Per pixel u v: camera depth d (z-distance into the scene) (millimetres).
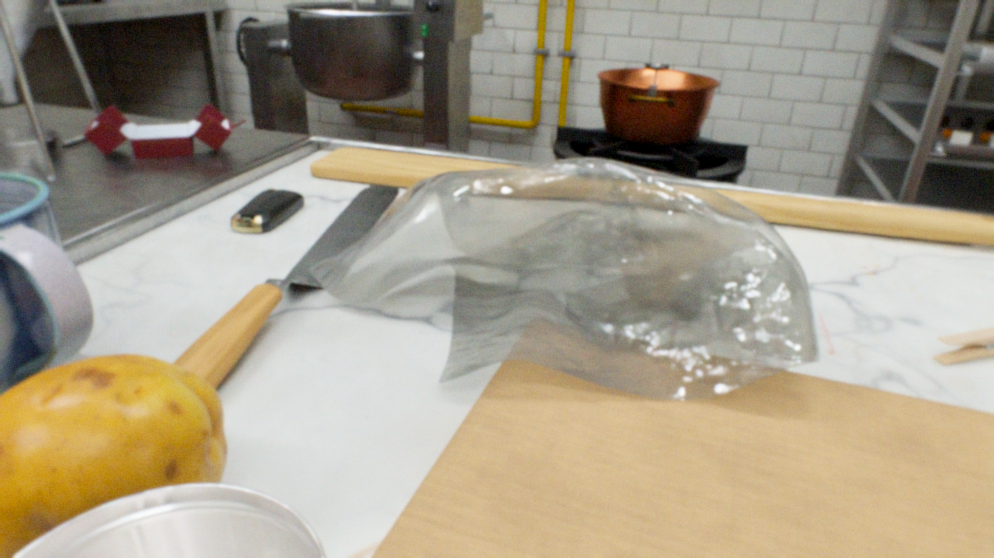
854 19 1981
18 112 770
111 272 437
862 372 363
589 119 2320
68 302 276
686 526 254
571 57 2252
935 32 1939
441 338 378
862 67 2027
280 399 322
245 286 426
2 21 516
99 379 212
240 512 193
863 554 245
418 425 308
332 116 2589
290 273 441
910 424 316
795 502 267
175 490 190
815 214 546
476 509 257
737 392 334
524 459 284
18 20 550
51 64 2549
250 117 2693
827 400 331
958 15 1349
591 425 306
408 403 323
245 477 274
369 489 270
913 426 315
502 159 669
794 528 255
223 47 2596
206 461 223
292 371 343
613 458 287
